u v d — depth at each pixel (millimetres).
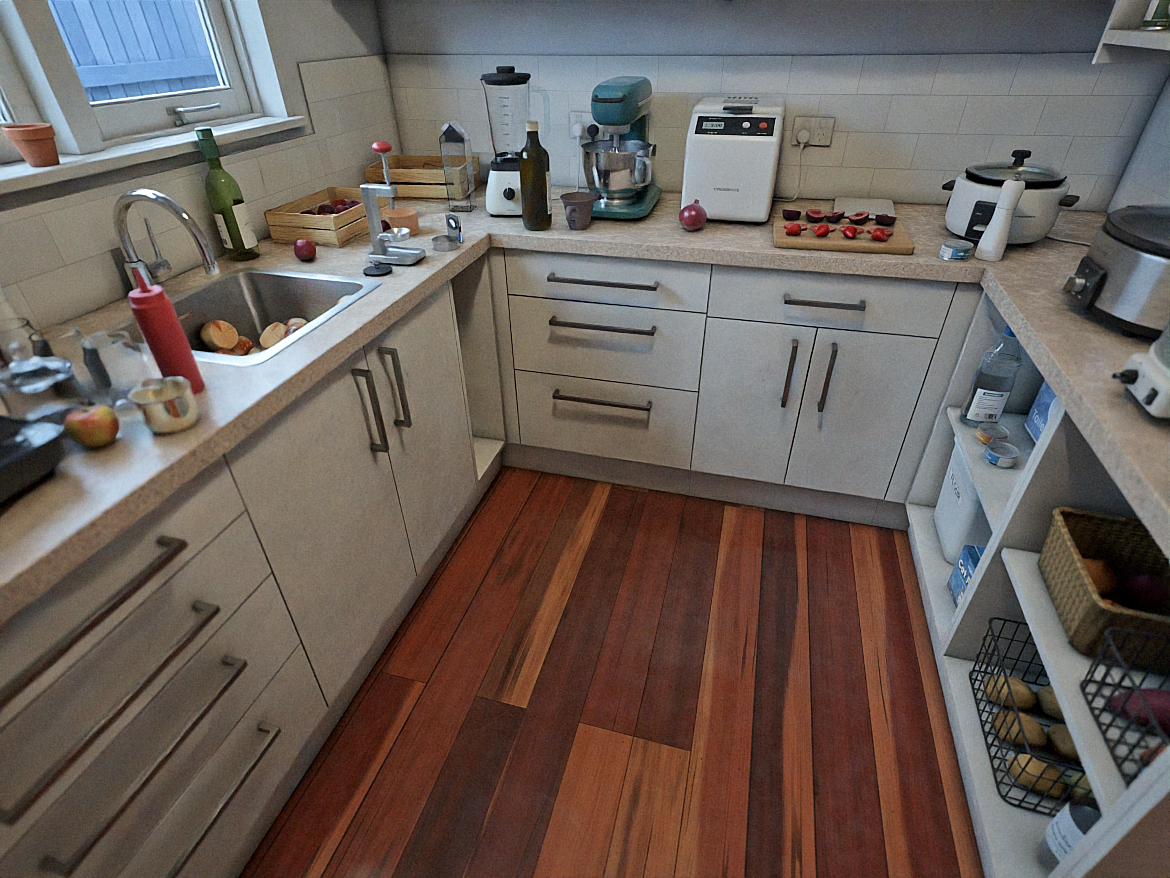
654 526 2076
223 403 1013
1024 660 1403
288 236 1702
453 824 1323
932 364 1676
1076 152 1811
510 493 2228
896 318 1636
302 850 1288
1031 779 1180
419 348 1534
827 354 1738
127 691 851
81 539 773
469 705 1548
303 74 1817
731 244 1672
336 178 2013
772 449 1952
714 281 1710
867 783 1385
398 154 2326
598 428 2088
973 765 1249
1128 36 1325
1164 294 1094
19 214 1182
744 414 1911
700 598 1820
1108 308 1179
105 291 1353
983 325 1572
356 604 1424
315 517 1235
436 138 2281
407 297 1414
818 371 1772
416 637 1718
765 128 1690
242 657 1096
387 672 1628
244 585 1075
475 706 1545
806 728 1490
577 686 1587
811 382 1795
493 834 1306
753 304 1716
